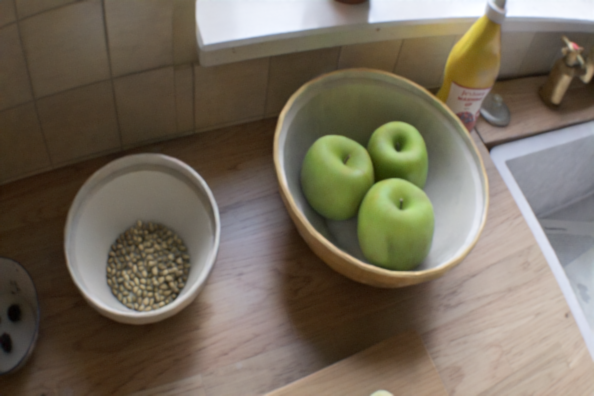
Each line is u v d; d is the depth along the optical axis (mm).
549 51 834
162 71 549
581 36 840
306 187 559
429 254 565
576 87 887
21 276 457
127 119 576
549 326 576
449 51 727
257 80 622
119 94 544
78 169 583
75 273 444
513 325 569
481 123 757
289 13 586
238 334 510
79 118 540
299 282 556
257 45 557
